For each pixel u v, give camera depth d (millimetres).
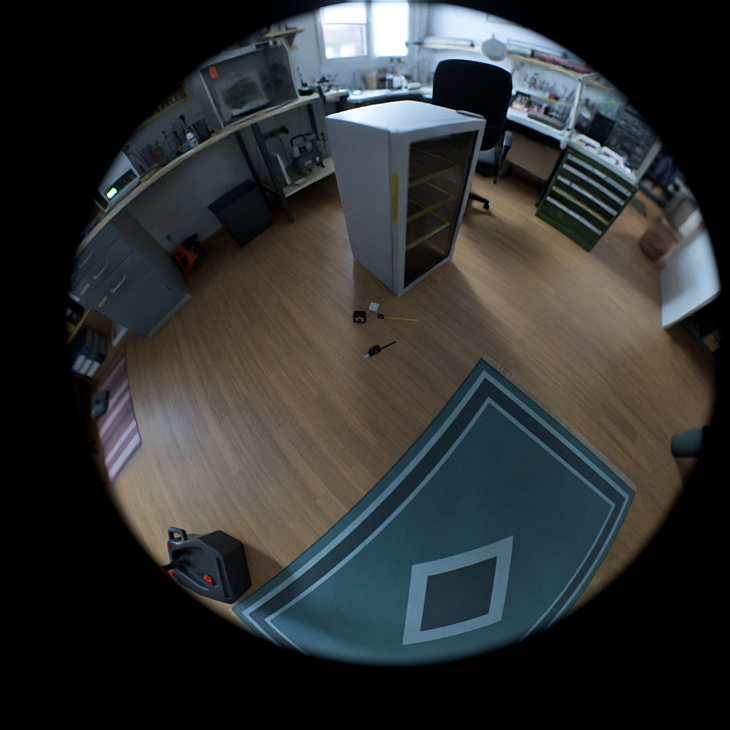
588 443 855
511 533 705
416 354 1103
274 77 899
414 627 512
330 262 1385
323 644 446
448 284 1293
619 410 914
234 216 1281
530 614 484
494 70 617
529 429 916
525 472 828
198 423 923
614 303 1248
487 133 959
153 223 1071
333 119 603
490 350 1106
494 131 935
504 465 851
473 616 523
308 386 1033
